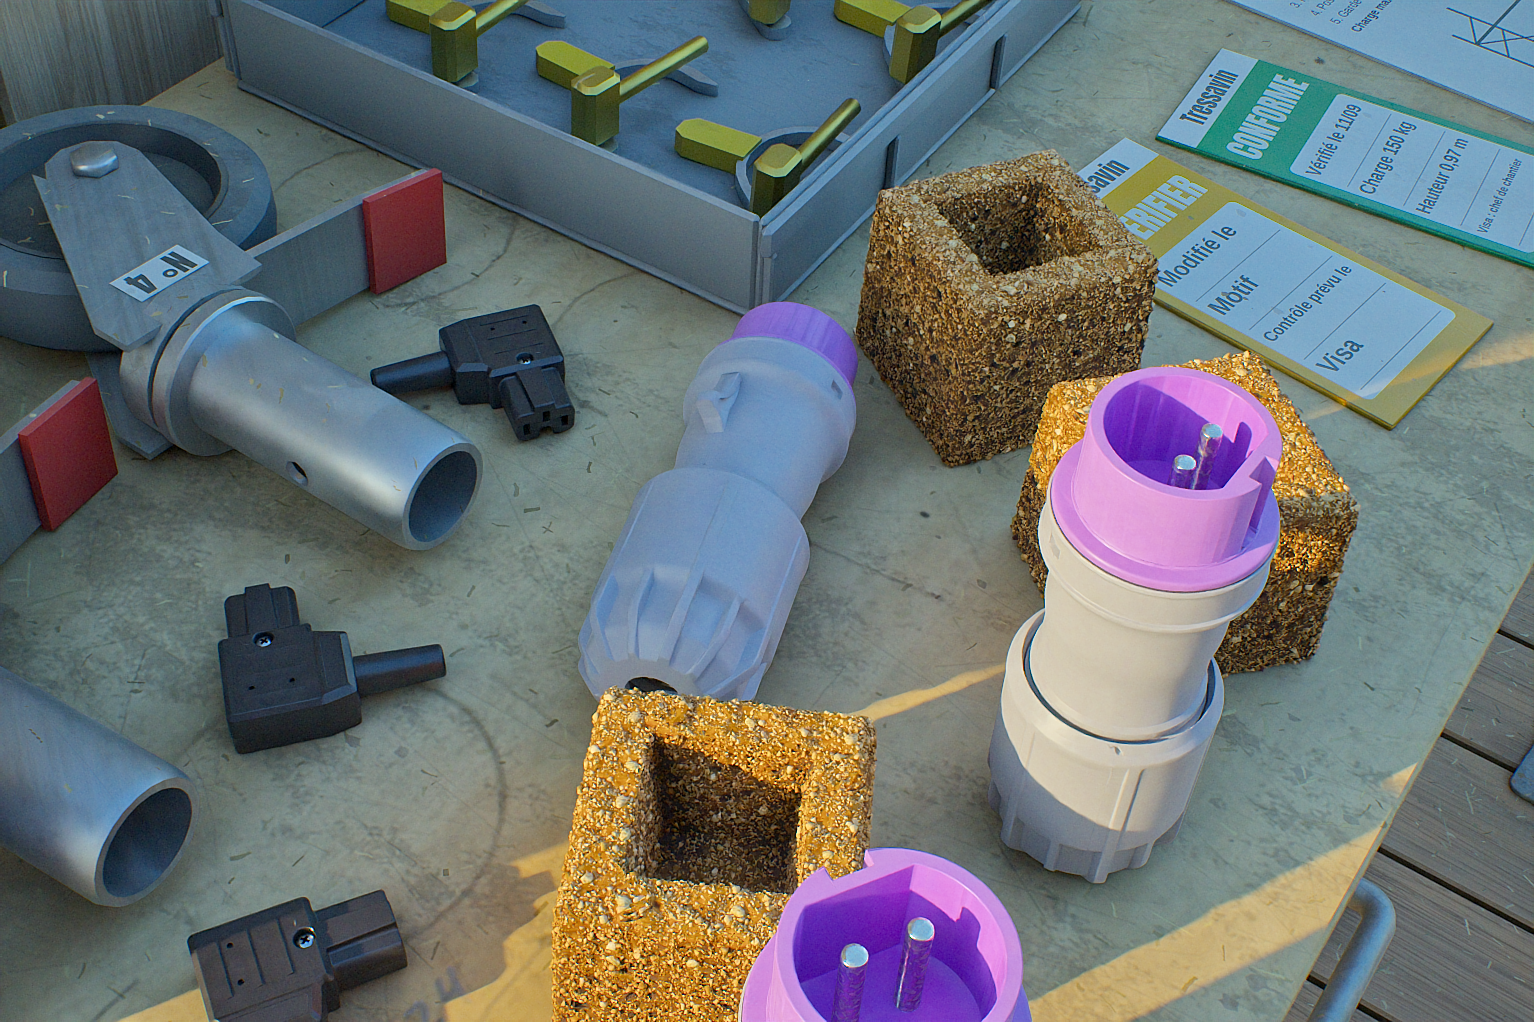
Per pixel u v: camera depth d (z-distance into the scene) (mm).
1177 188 781
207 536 627
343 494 597
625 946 457
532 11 842
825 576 626
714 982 463
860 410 683
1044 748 500
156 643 594
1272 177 791
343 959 503
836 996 354
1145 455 476
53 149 713
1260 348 712
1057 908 540
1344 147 806
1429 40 870
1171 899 544
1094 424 443
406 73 737
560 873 541
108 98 821
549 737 575
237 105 799
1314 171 793
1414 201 781
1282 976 528
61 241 646
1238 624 584
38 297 646
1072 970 526
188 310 619
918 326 656
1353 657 610
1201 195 778
